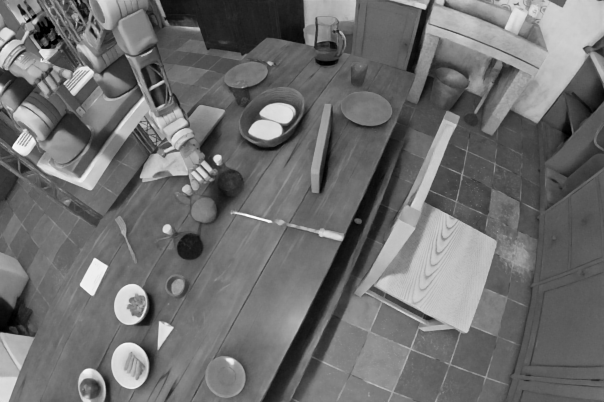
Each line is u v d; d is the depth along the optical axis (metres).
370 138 0.942
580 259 1.030
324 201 0.836
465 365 1.243
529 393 0.973
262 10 1.904
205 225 0.811
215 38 2.374
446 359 1.266
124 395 0.585
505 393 1.148
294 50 1.208
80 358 0.622
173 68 2.442
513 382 1.129
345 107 0.997
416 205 0.585
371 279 1.037
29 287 1.451
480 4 1.428
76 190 1.815
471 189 1.713
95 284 0.720
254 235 0.793
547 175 1.655
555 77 1.579
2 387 0.567
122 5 0.344
